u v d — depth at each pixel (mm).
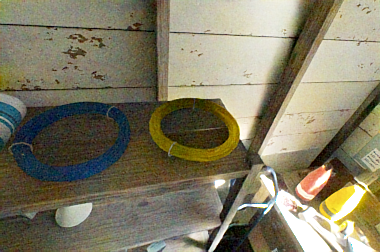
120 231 718
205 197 860
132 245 688
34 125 512
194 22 654
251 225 1322
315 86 1015
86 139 541
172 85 799
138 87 772
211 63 775
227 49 752
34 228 693
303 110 1127
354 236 1067
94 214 752
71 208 708
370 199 1199
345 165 1440
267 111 1027
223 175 510
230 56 775
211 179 509
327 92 1072
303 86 993
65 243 670
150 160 512
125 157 510
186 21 646
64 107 577
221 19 670
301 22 751
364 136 1298
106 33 612
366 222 1138
